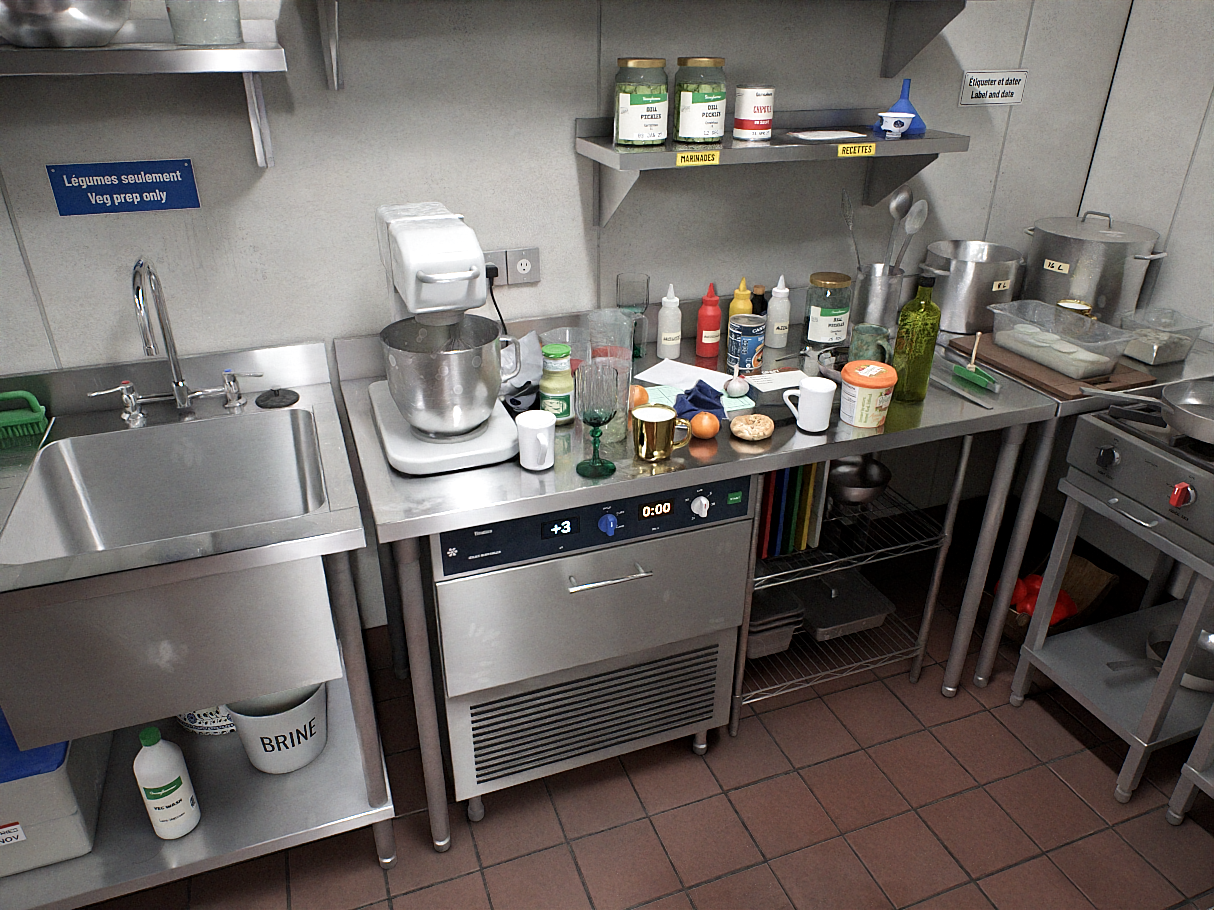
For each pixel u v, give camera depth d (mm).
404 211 1644
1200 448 1832
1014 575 2212
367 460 1661
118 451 1786
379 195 1888
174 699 1466
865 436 1769
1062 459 2829
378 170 1865
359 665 1609
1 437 1735
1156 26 2310
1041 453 2051
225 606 1423
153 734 1627
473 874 1870
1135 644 2260
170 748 1659
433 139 1877
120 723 1449
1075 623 2545
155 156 1707
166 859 1671
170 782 1652
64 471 1753
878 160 2263
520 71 1879
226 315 1885
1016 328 2198
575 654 1795
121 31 1587
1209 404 1922
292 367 1961
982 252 2445
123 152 1685
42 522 1615
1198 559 1735
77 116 1634
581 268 2131
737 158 1846
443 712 1824
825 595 2438
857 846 1938
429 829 1972
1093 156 2558
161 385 1878
